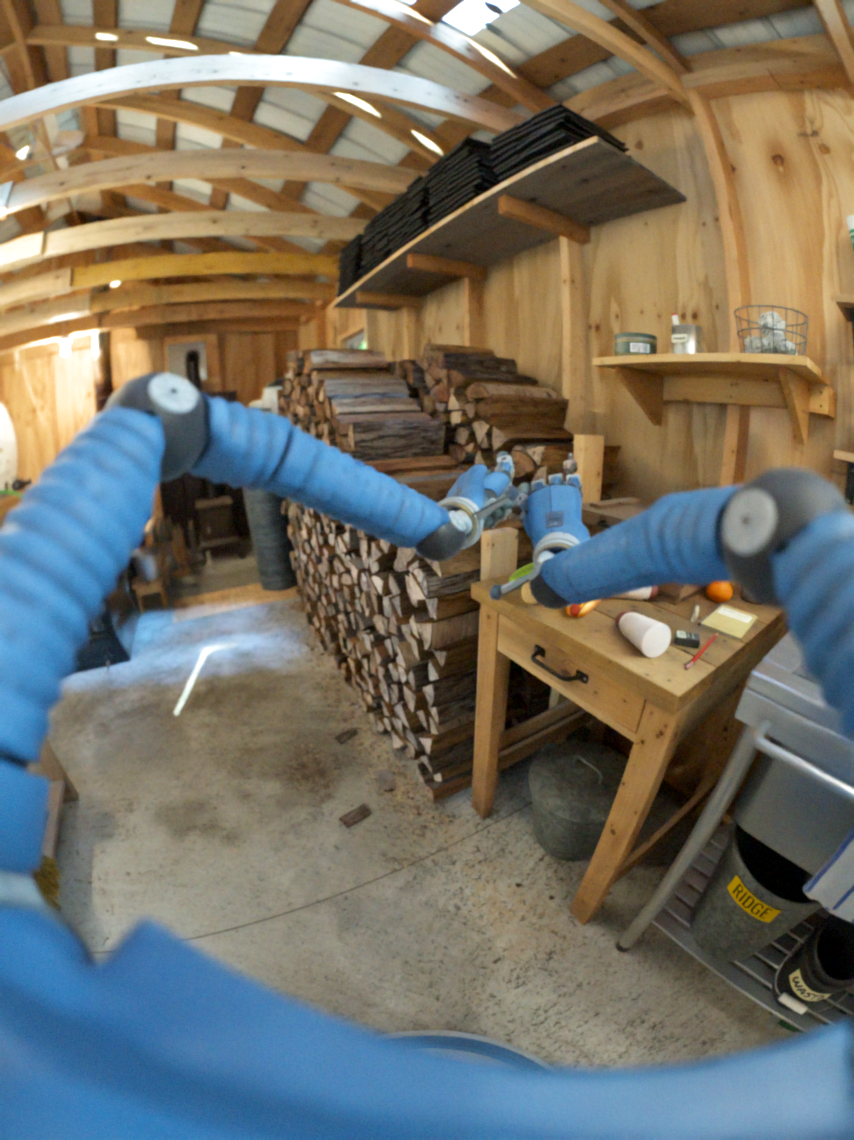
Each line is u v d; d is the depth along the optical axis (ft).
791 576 0.692
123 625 7.370
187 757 4.841
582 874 3.343
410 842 3.845
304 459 1.484
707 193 2.579
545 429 4.554
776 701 1.436
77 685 6.101
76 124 4.466
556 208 3.524
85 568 0.783
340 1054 0.307
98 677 6.401
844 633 0.550
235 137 4.599
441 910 3.109
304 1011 0.366
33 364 9.682
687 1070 0.209
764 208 2.184
